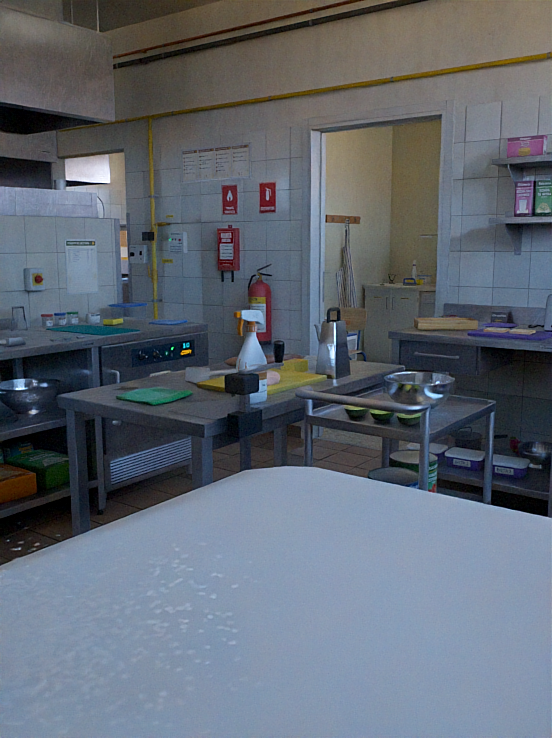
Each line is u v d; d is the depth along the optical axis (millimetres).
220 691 155
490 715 147
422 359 3689
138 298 5905
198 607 191
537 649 170
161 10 5196
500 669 162
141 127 5621
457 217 4192
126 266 11200
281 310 5048
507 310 4053
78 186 9731
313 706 150
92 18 5374
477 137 4058
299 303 4947
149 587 202
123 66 5563
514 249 4013
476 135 4060
